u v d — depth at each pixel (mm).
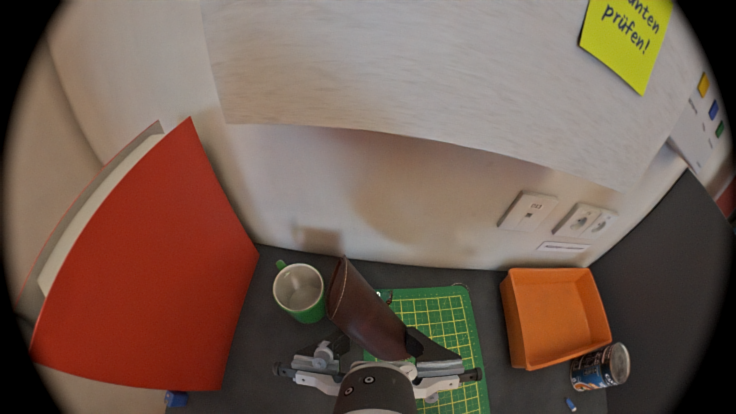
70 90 130
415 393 123
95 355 59
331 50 87
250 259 380
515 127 104
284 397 248
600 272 370
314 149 252
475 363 300
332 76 97
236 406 219
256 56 88
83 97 154
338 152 253
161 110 206
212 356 233
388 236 372
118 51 123
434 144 231
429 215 321
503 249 376
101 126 211
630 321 230
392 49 85
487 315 366
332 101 108
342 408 90
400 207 314
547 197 259
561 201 266
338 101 107
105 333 77
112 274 99
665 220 188
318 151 254
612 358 179
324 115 114
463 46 78
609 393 194
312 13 73
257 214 364
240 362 273
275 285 293
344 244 405
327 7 71
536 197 257
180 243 195
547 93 84
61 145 158
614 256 332
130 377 87
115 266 103
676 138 80
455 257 408
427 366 147
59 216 172
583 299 361
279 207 342
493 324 352
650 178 184
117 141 243
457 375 134
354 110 111
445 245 378
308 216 351
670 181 167
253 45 83
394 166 261
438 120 110
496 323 354
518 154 117
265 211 354
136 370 97
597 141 94
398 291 395
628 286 267
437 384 129
